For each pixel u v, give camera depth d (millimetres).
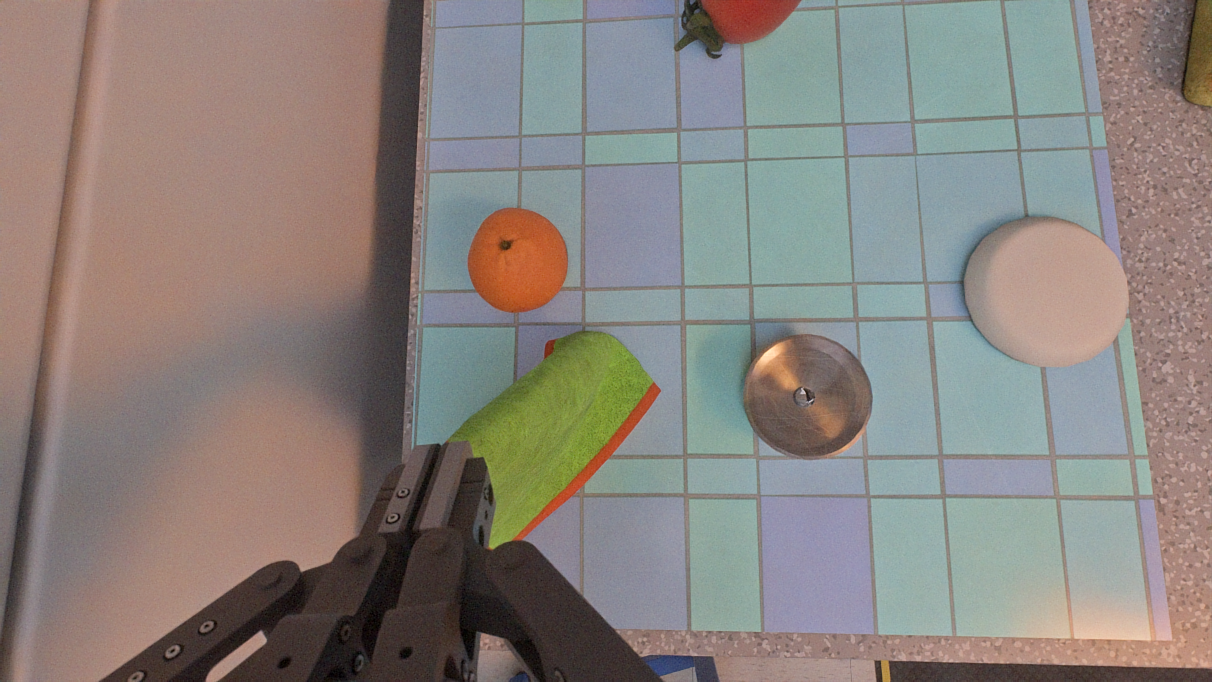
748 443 343
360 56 416
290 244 333
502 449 215
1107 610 317
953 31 371
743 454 342
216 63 278
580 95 383
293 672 107
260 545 304
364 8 423
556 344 356
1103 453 328
